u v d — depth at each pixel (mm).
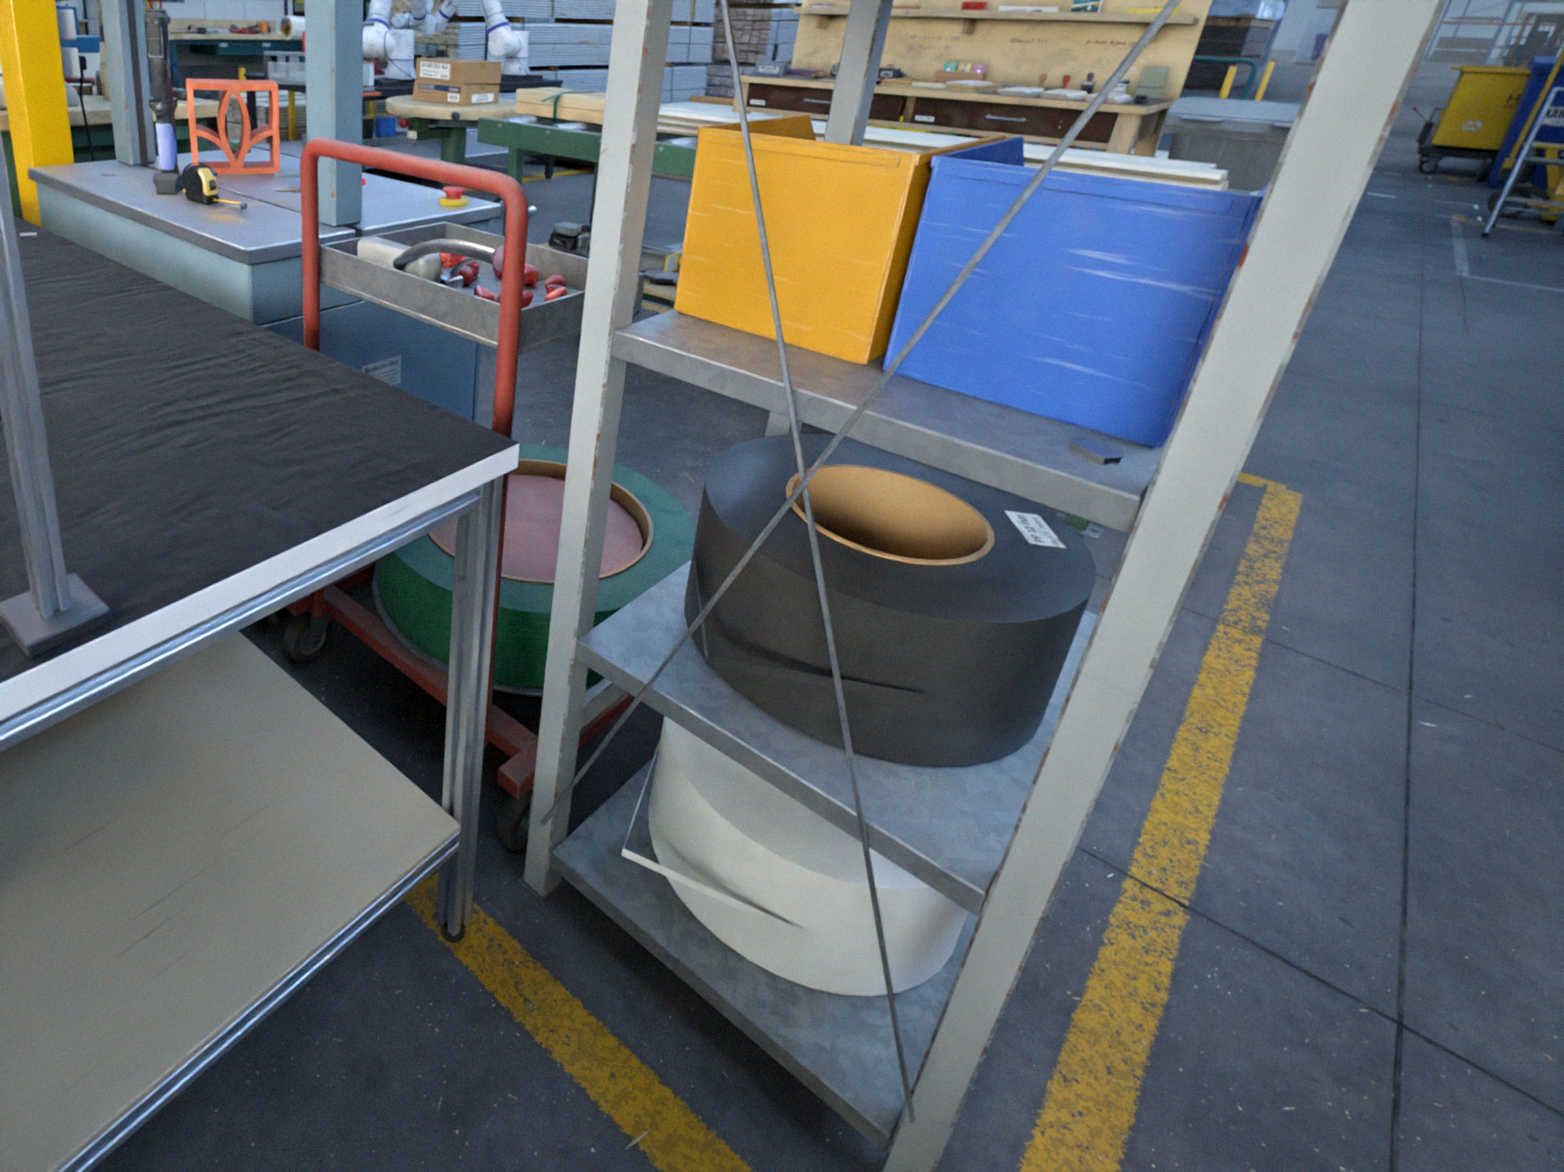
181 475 832
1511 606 1970
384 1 5502
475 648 994
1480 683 1730
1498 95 7919
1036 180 608
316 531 751
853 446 1167
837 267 836
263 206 1708
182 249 1585
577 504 1012
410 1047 1064
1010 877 750
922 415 740
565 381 3010
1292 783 1484
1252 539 2198
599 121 3157
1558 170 6140
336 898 995
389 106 3701
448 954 1171
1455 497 2433
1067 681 1028
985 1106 1026
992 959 779
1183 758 1527
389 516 802
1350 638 1848
